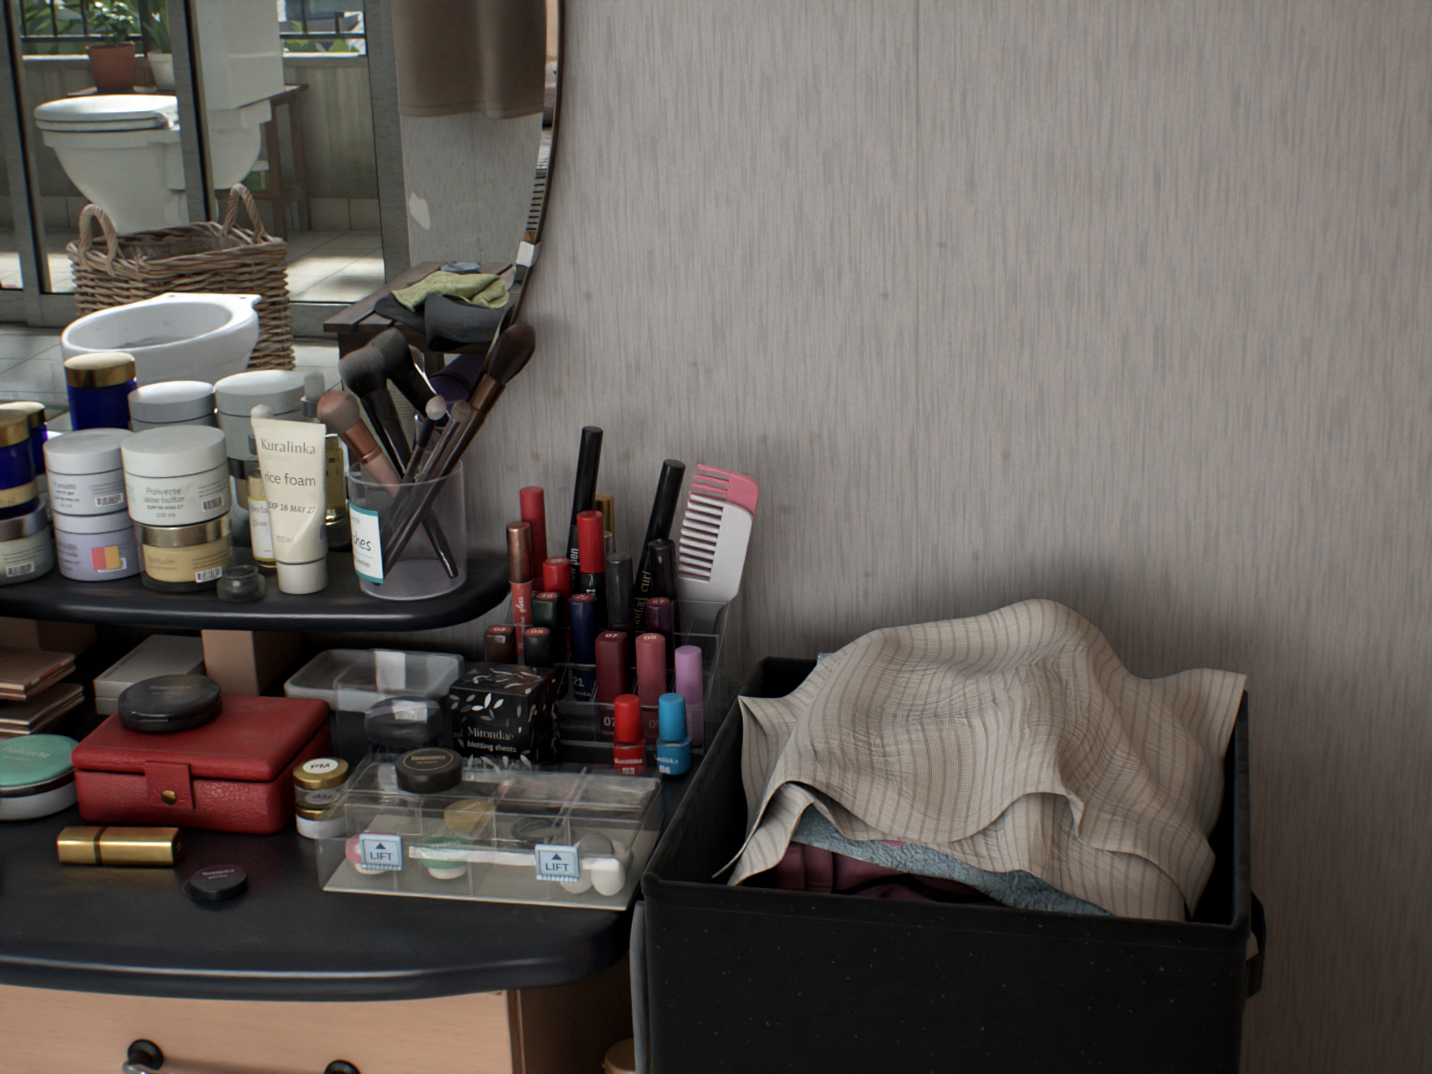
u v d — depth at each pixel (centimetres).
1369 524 147.4
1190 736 133.8
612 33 147.6
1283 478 147.6
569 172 151.4
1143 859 122.3
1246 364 145.6
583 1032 141.6
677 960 121.4
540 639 146.4
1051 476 151.1
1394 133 138.8
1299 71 138.8
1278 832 156.1
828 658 141.8
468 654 165.5
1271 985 160.1
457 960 122.5
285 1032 130.0
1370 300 142.5
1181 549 150.8
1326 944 158.1
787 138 147.4
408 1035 128.2
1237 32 138.8
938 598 155.8
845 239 148.8
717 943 120.5
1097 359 147.7
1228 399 146.7
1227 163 141.6
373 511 149.1
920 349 150.2
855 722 129.2
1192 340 145.9
